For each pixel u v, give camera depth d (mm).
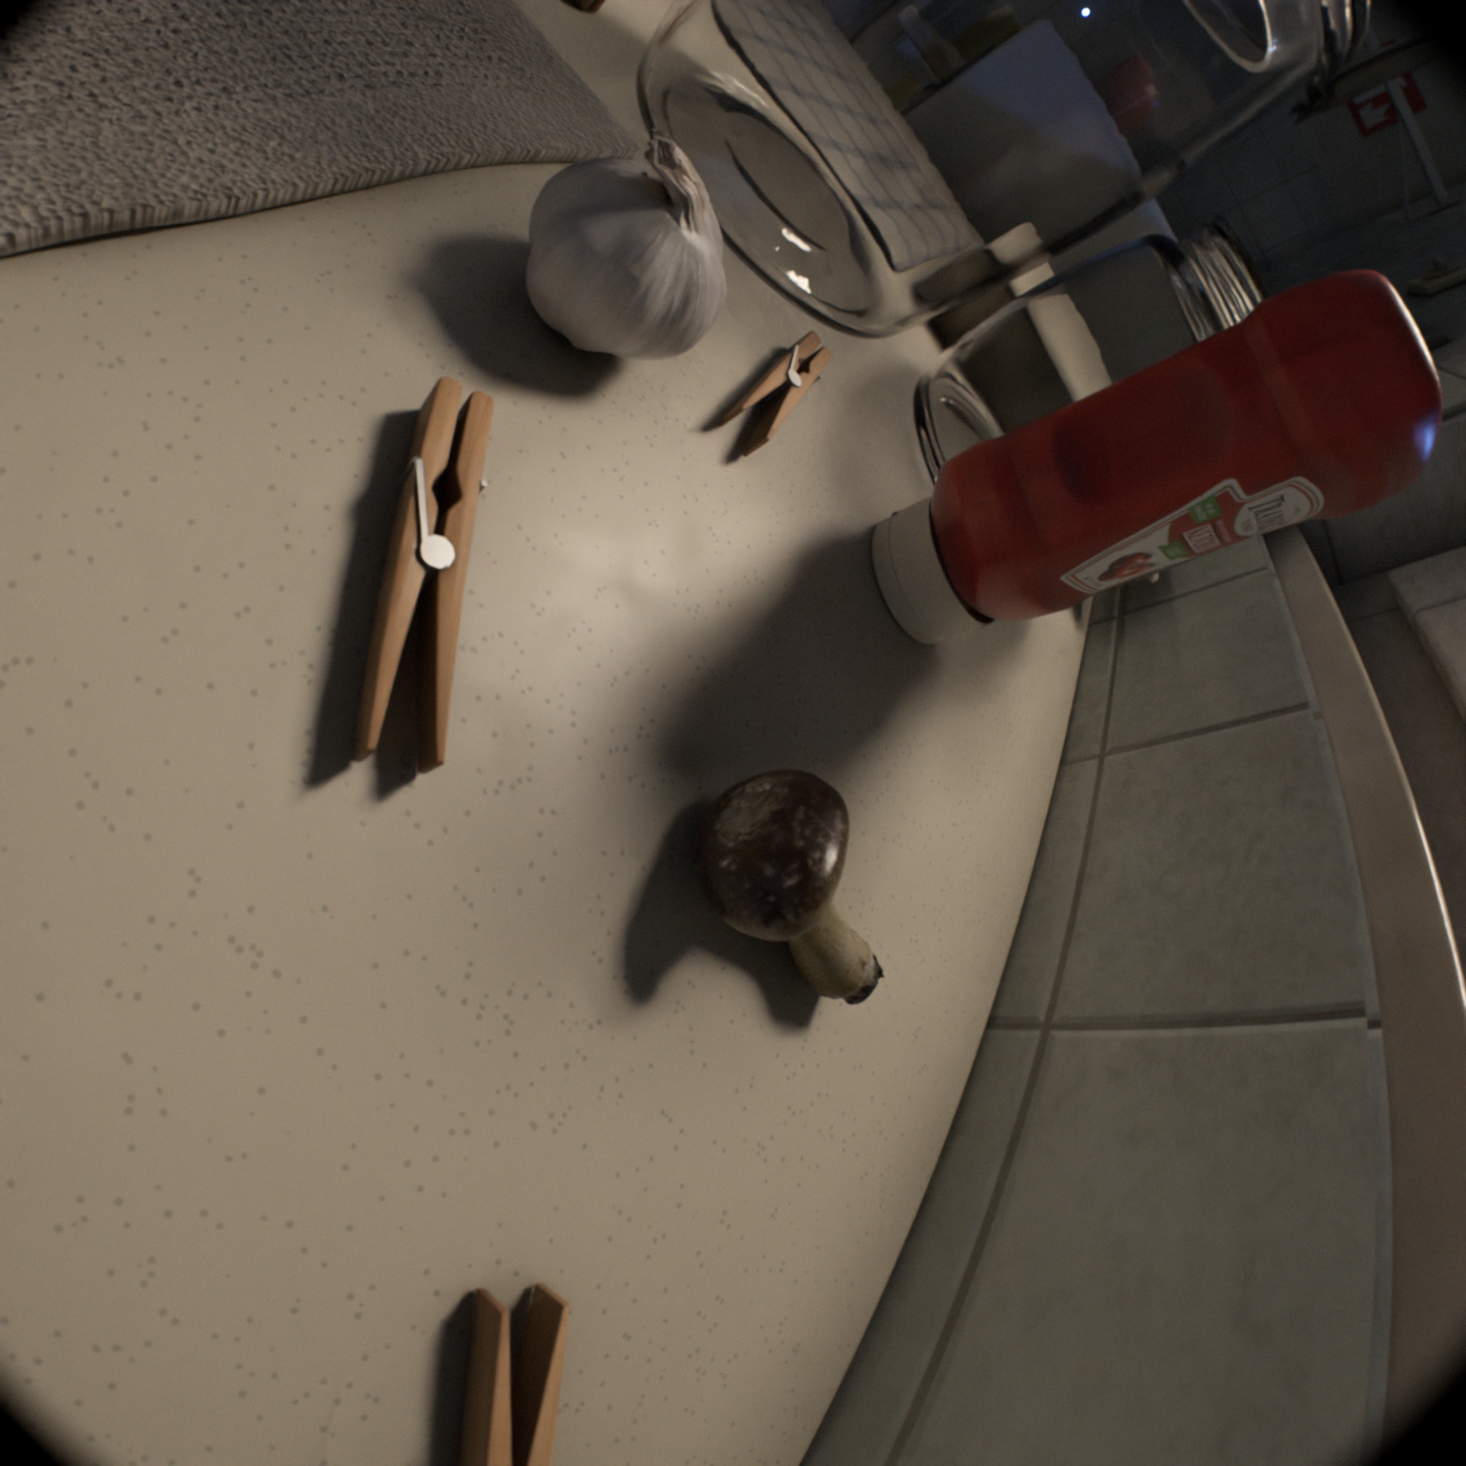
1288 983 155
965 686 254
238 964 82
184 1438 54
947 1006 198
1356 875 170
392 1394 75
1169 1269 117
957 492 184
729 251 218
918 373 310
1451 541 352
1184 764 258
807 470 213
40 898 66
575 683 134
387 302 121
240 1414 61
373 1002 94
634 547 153
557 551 138
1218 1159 131
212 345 95
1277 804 208
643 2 237
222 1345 63
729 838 129
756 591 180
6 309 70
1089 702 343
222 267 97
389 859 101
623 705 141
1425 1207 106
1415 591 322
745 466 190
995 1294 137
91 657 76
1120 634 381
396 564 102
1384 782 215
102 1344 53
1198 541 167
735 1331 119
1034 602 196
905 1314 145
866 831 188
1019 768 274
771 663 177
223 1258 68
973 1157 176
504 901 113
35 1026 61
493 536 128
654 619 152
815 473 216
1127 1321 113
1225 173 1353
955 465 187
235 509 95
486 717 119
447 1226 90
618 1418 96
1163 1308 110
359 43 122
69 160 73
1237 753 242
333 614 103
